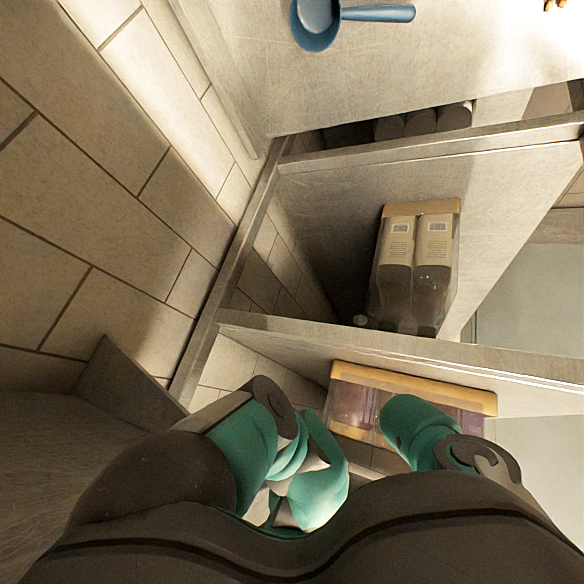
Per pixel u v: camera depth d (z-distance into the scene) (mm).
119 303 301
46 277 238
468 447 80
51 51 224
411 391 351
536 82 333
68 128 241
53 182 235
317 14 324
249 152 482
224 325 395
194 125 370
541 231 1372
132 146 295
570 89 379
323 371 606
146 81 302
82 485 110
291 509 85
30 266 227
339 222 625
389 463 1160
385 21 303
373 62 358
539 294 1247
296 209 623
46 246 235
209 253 425
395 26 320
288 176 535
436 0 292
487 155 395
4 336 217
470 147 391
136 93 293
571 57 305
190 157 370
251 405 65
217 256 444
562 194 1329
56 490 101
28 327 230
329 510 83
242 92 427
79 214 256
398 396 117
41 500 93
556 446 1001
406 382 358
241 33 366
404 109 401
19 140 212
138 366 249
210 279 434
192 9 325
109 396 244
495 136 368
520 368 239
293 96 425
